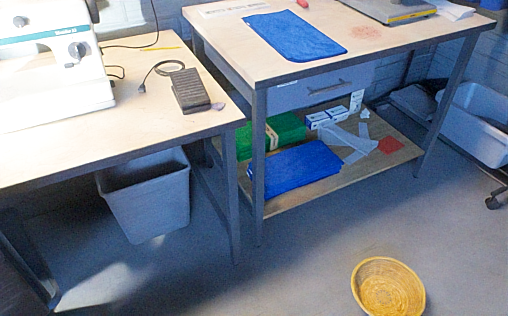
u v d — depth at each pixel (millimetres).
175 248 1602
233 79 1336
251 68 1068
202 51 1551
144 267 1528
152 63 1257
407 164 2032
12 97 930
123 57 1290
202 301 1418
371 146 1839
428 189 1887
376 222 1722
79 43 915
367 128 1964
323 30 1287
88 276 1493
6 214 1156
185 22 1501
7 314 795
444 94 1622
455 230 1689
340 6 1476
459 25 1338
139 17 1404
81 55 927
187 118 1012
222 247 1609
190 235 1655
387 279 1480
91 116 1015
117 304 1404
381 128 1968
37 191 1645
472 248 1614
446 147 2149
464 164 2036
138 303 1409
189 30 1530
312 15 1396
